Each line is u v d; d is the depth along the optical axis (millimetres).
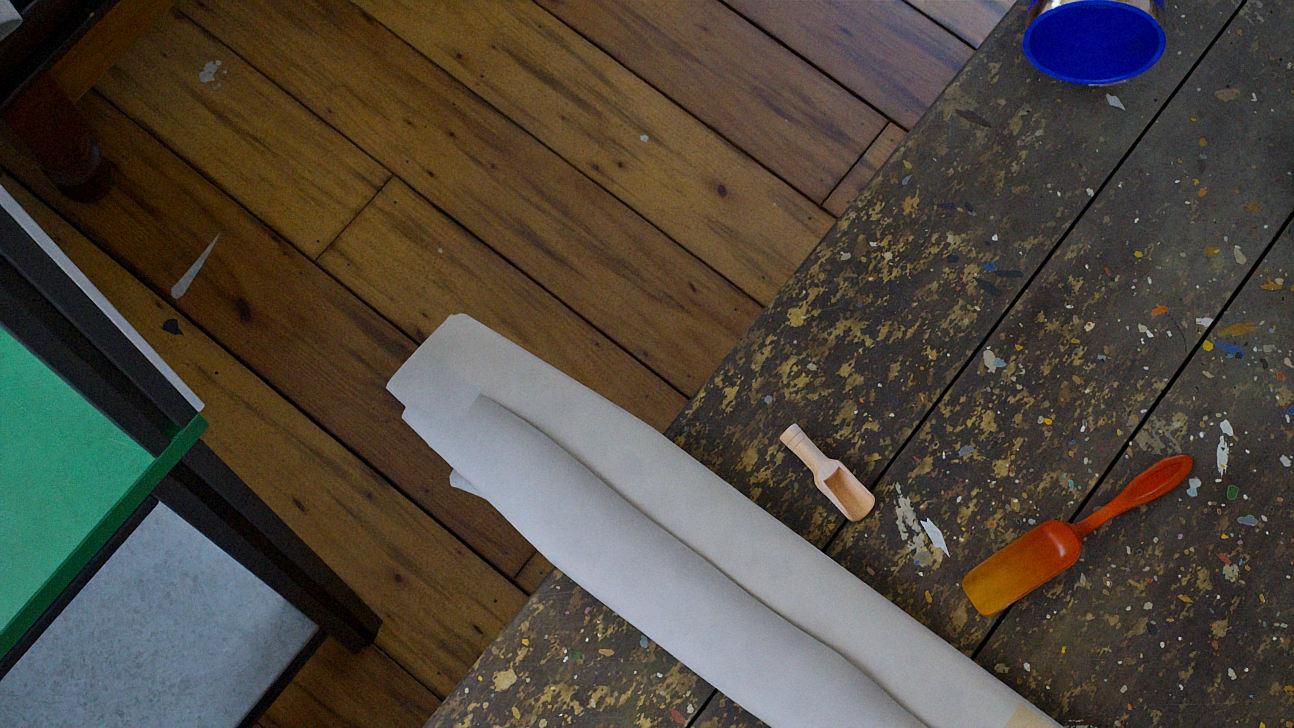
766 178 2037
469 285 1990
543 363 1129
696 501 1089
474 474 1102
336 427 1933
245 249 2004
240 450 1924
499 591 1872
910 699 1048
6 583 1006
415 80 2078
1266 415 1149
